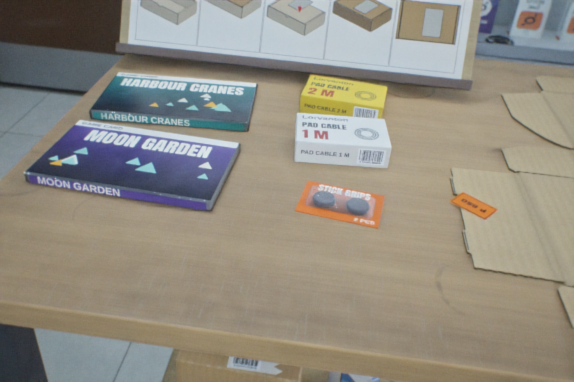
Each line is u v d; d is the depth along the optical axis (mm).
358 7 687
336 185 521
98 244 433
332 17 691
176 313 380
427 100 689
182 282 404
